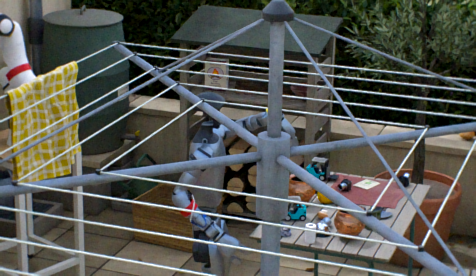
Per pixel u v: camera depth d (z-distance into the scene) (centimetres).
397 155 633.6
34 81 279.5
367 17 663.7
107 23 630.1
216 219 453.7
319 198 483.3
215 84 630.2
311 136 603.8
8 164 521.6
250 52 643.0
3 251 602.3
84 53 628.0
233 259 434.1
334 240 446.5
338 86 681.6
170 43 727.7
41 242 582.2
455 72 663.7
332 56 623.4
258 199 235.3
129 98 701.1
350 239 446.4
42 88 282.1
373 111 678.2
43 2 682.6
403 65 546.7
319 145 237.4
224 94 624.1
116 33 638.5
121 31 645.4
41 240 583.2
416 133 247.3
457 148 616.2
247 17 629.2
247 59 645.0
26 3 663.6
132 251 604.1
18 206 523.8
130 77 725.0
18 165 276.5
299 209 463.9
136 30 719.3
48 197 661.9
